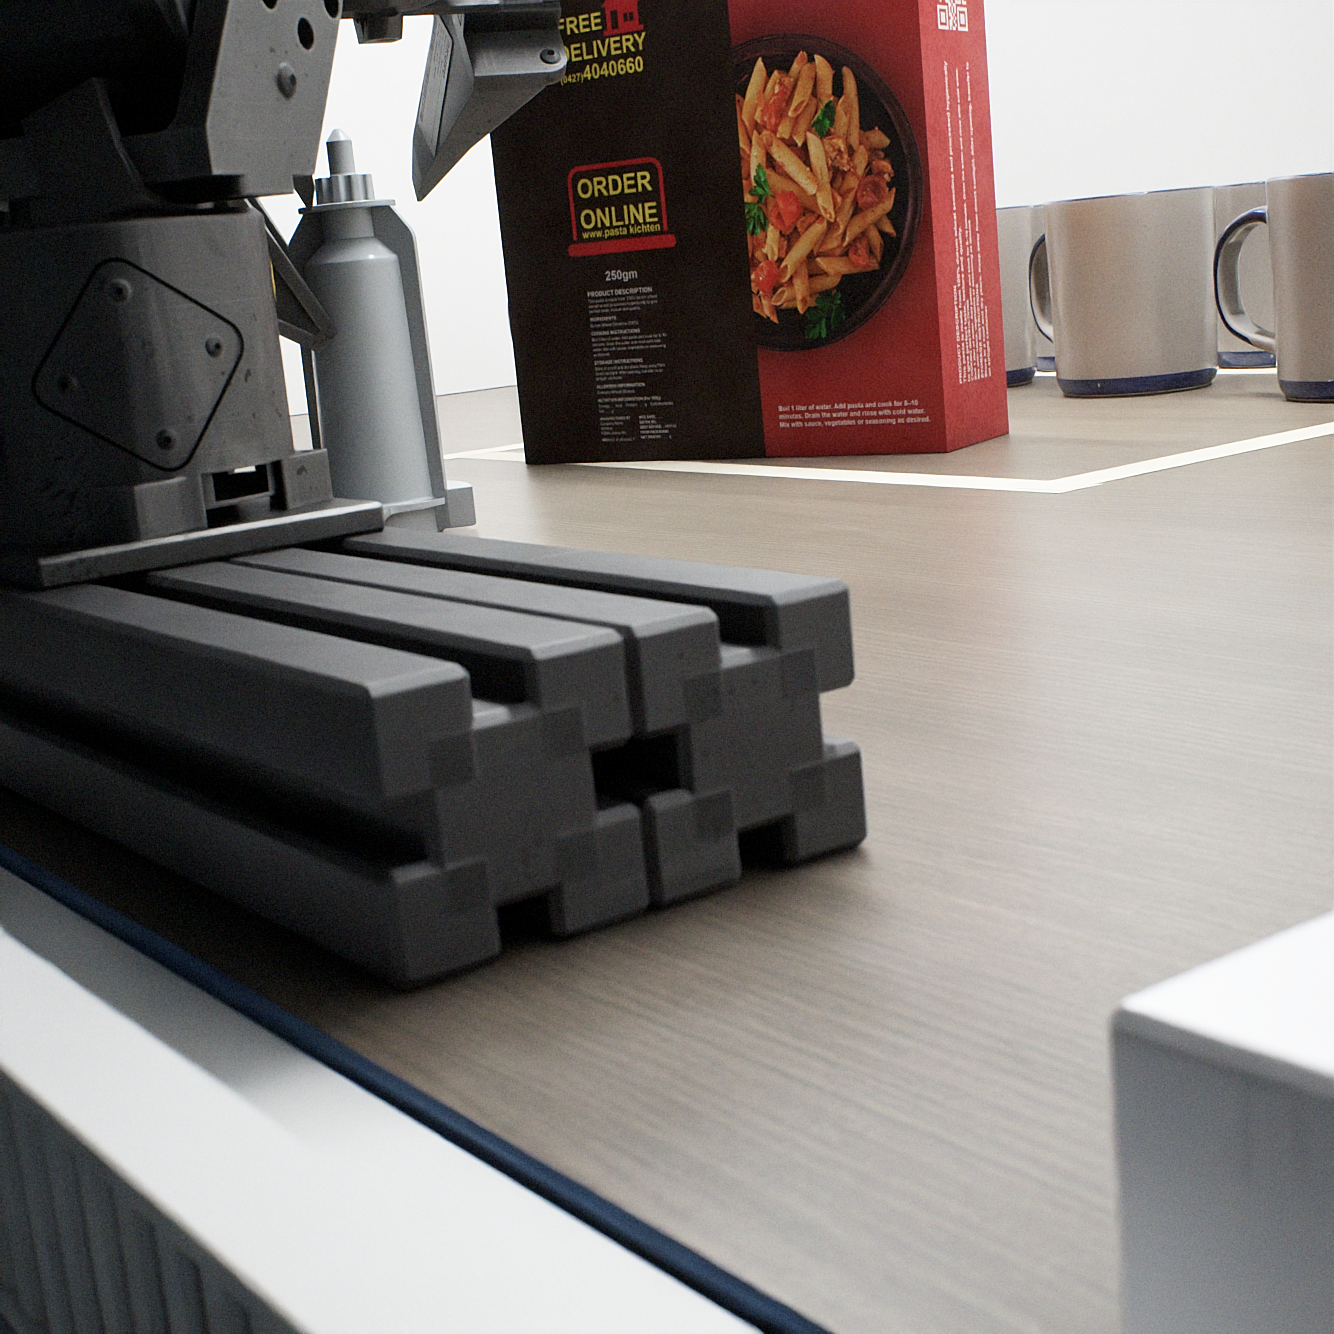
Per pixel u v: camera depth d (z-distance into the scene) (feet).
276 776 0.950
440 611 0.966
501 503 2.552
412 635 0.930
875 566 1.789
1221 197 3.401
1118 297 3.115
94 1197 0.761
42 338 1.198
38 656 1.141
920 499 2.202
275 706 0.875
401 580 1.078
